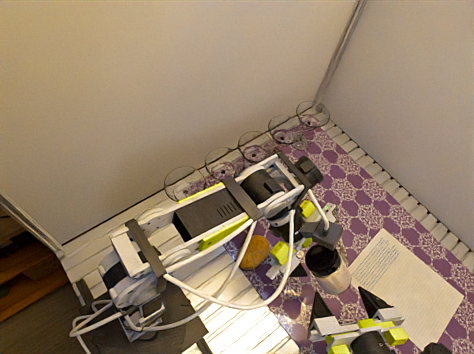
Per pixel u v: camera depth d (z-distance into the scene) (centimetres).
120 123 68.8
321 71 108.7
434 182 99.5
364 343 55.4
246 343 81.3
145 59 60.4
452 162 91.7
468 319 89.2
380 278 92.8
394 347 83.7
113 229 93.8
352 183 108.8
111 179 81.5
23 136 56.4
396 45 88.7
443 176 96.1
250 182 53.1
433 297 91.4
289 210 57.4
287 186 59.8
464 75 78.6
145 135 76.9
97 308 79.8
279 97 104.1
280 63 89.7
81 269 86.7
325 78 112.9
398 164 107.4
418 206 107.0
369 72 99.6
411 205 106.9
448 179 95.2
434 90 86.2
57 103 55.7
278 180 60.6
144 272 41.8
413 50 85.6
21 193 66.1
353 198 105.9
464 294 92.7
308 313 86.1
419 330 86.4
